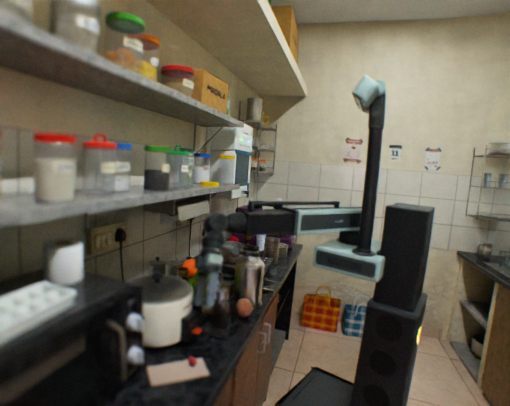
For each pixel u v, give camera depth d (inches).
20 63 26.68
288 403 55.90
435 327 100.39
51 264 28.45
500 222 91.43
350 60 103.33
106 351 25.95
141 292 30.63
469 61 91.02
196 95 52.33
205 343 38.41
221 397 34.89
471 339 94.99
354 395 47.96
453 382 78.06
